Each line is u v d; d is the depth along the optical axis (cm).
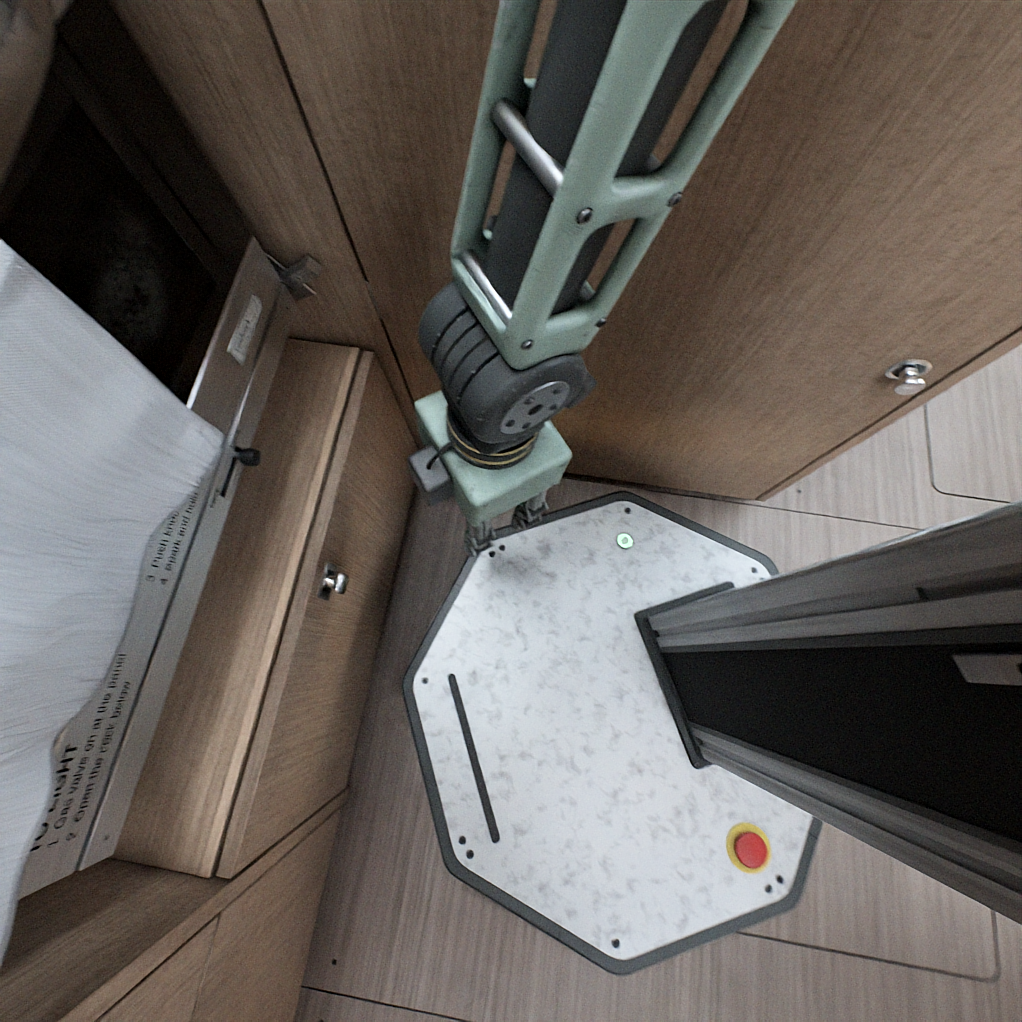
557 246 17.4
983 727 20.3
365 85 33.1
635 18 12.0
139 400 22.2
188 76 34.4
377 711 84.7
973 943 74.2
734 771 48.7
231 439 45.5
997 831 21.1
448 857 56.0
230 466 47.8
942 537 19.6
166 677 41.5
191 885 44.9
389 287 51.9
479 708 60.4
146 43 32.8
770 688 36.6
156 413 23.1
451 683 61.2
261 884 53.1
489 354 24.4
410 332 58.9
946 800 23.4
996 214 34.6
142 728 39.6
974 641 19.4
